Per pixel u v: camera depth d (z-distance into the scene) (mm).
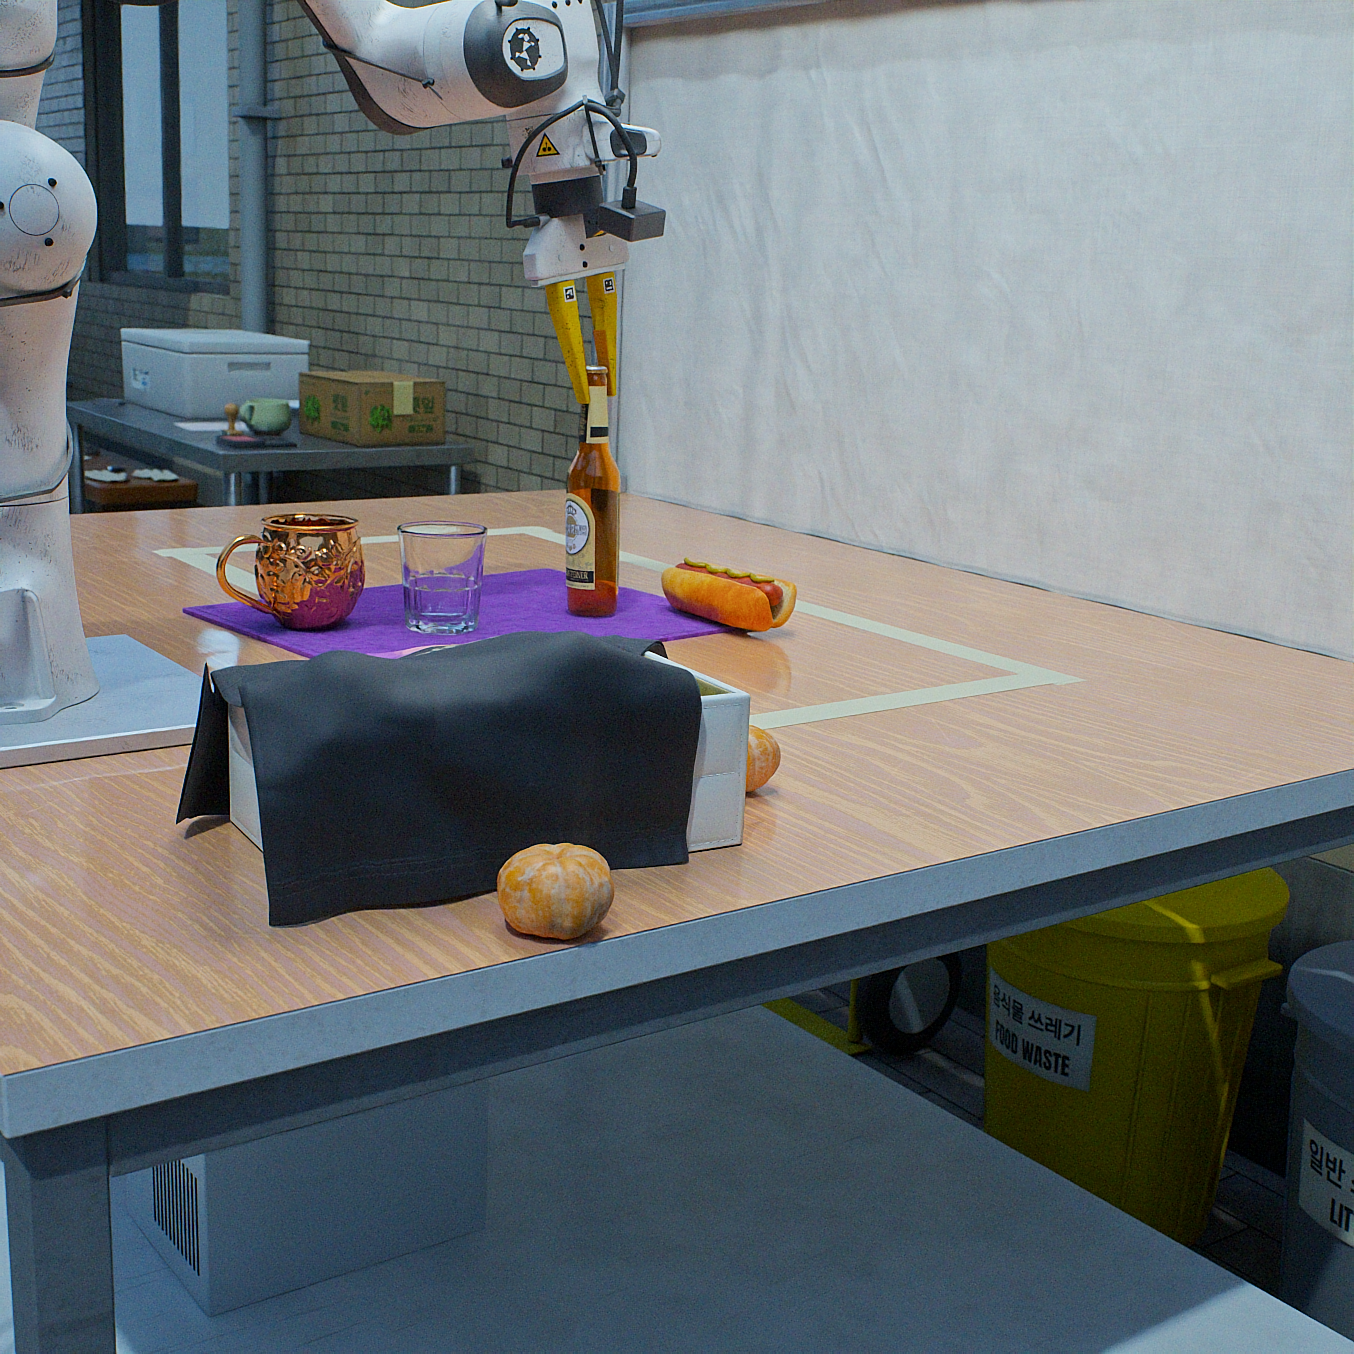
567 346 1583
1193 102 1703
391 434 3953
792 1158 1937
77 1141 759
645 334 2462
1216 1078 2140
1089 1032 2105
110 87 6229
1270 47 1626
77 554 1878
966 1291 1699
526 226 1533
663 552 2050
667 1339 1603
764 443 2284
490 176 3916
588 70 1513
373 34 1470
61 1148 755
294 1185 1626
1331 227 1597
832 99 2111
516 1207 1813
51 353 1175
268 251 4985
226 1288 1607
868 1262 1741
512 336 3907
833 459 2185
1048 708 1403
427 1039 855
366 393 3894
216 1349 1558
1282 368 1658
